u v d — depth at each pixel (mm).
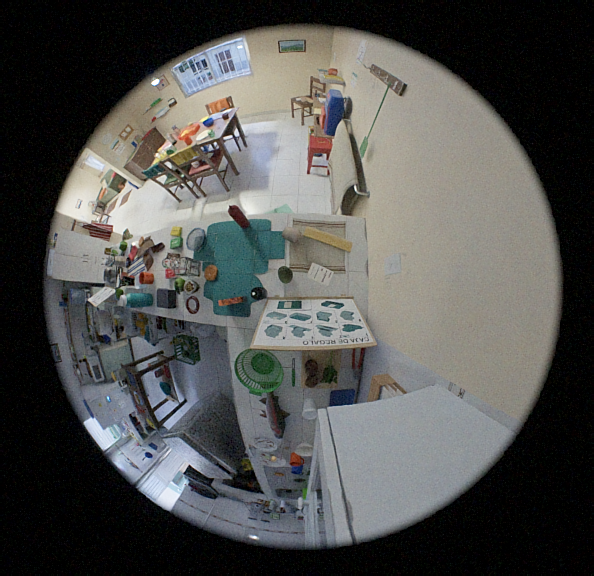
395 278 498
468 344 177
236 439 1124
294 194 1703
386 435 141
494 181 76
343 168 745
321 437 161
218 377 1622
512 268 84
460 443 56
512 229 71
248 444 706
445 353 238
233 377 728
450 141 134
